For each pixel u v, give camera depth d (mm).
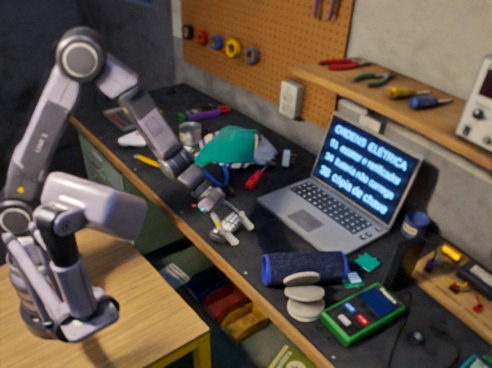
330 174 1241
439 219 1149
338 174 1218
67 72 622
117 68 650
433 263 1000
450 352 876
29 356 982
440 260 1039
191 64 1798
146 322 1065
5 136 2889
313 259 958
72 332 437
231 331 1758
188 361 1891
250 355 1681
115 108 1683
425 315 948
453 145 750
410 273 976
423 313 953
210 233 1099
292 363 1638
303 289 938
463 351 878
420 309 961
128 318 1073
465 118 716
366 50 1079
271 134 1554
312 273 909
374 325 889
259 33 1361
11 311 1078
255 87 1523
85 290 417
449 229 1134
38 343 1010
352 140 1146
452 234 1133
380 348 882
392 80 972
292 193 1243
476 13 805
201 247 1123
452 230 1127
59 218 346
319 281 979
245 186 1294
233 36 1478
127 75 663
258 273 1030
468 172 1004
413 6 907
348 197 1212
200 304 1860
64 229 354
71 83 644
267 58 1393
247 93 1609
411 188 1185
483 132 699
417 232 1119
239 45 1460
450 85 932
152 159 1405
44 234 358
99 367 969
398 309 920
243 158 1372
